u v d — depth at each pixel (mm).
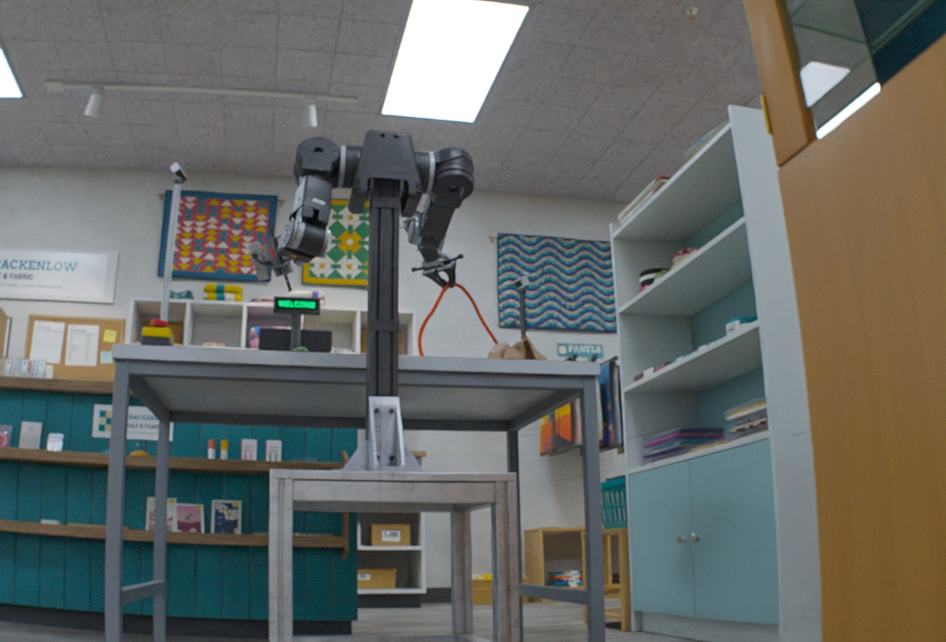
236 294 4941
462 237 5667
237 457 2886
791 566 2039
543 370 2058
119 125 4694
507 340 5536
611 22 3878
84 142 4862
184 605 2700
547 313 5617
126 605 2651
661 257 3337
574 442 4810
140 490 2773
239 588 2761
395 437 1640
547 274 5704
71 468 2734
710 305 3130
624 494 3452
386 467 1538
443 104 4632
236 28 3849
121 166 5224
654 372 2881
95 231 5099
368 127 4885
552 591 2226
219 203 5320
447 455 5234
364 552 4938
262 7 3699
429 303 5484
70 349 4852
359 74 4318
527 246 5723
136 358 1853
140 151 5038
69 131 4710
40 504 2672
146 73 4174
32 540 2630
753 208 2315
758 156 2374
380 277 1732
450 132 4972
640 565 2884
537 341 5582
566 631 3034
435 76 4344
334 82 4387
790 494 2094
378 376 1676
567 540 5254
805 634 1996
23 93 4208
